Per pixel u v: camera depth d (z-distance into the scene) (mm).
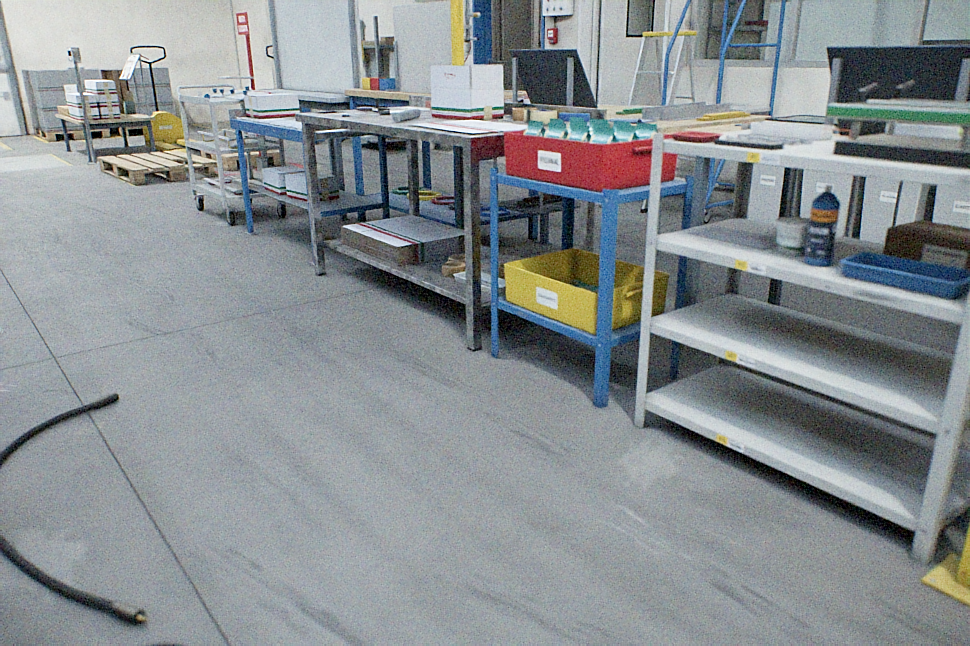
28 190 6750
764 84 5349
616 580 1726
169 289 3884
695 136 2039
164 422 2488
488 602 1662
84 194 6527
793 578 1726
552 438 2357
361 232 3836
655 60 7160
